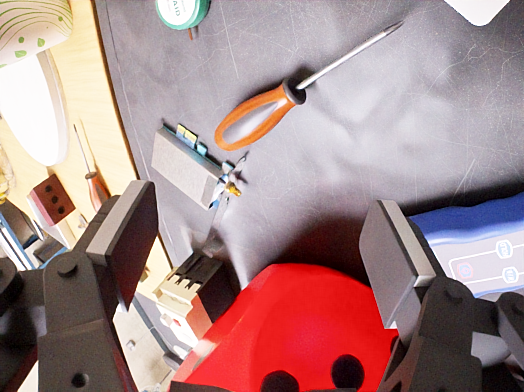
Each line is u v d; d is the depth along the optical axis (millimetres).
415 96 162
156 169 293
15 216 2125
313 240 259
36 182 578
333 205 230
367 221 107
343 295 226
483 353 63
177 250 382
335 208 231
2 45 207
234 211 287
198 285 317
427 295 66
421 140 174
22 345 59
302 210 247
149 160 311
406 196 197
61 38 264
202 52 213
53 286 55
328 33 167
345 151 203
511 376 65
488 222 148
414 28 143
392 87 166
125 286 77
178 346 3859
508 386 62
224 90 222
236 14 185
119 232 74
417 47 148
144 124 286
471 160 164
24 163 568
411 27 144
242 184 264
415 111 167
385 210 96
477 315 66
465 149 163
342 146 202
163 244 405
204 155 263
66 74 312
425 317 59
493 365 64
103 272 67
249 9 180
